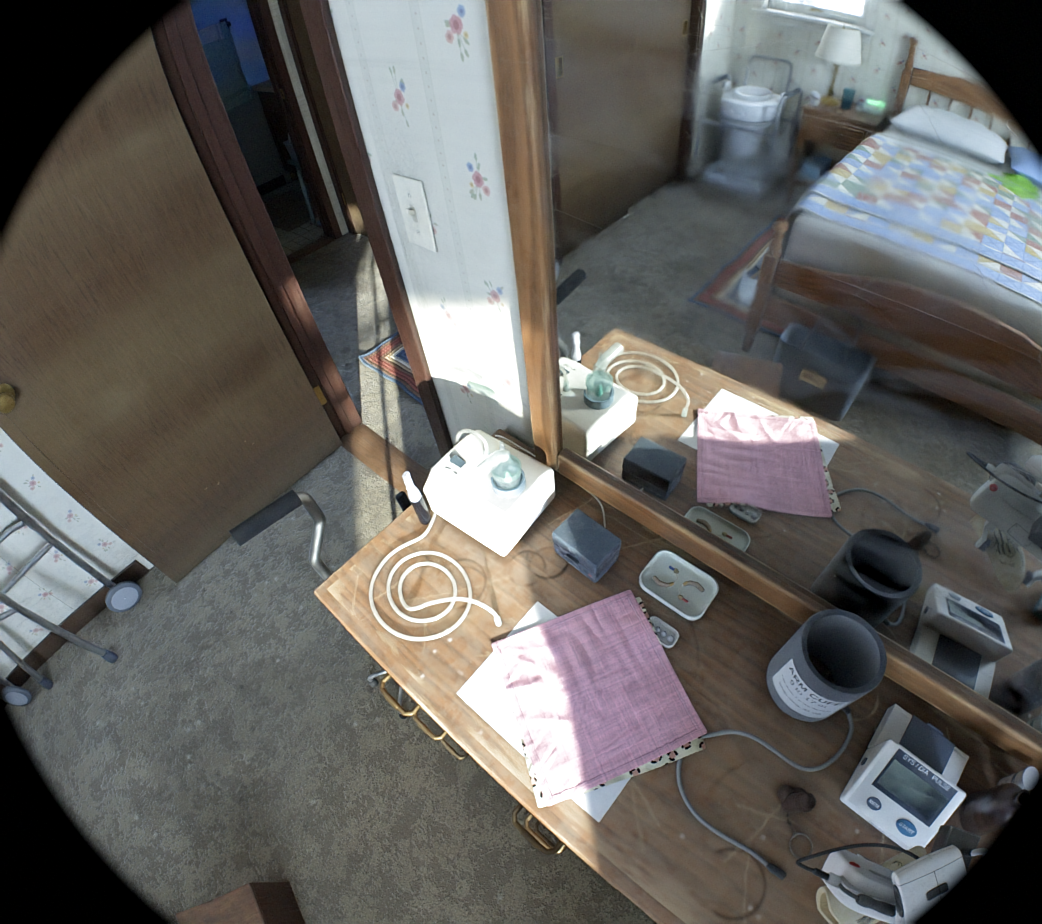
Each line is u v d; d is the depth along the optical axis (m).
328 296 2.857
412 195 0.741
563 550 0.803
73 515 1.478
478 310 0.833
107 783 1.313
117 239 1.136
